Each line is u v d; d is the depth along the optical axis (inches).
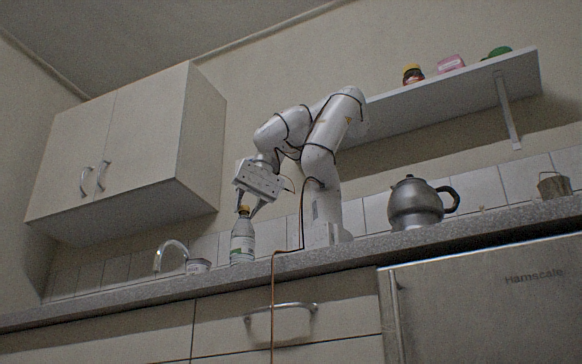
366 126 54.22
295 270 42.59
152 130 80.97
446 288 36.04
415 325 35.82
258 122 87.94
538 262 34.03
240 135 88.49
